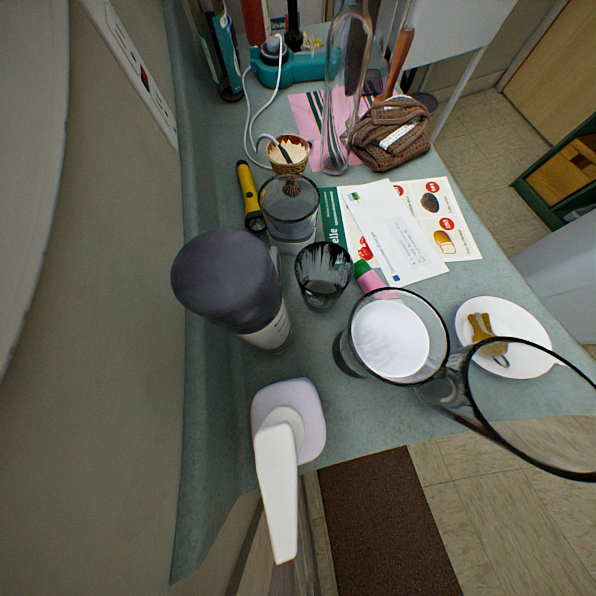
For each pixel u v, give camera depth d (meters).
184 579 0.176
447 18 1.105
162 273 0.207
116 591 0.130
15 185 0.103
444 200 0.396
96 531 0.120
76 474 0.114
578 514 0.957
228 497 0.216
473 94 1.979
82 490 0.115
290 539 0.101
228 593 0.228
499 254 0.352
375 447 0.256
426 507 0.936
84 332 0.125
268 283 0.116
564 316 1.066
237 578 0.239
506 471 0.989
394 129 0.425
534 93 1.773
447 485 0.966
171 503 0.168
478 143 1.768
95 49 0.209
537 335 0.284
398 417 0.267
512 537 0.923
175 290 0.111
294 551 0.100
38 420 0.103
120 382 0.140
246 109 0.500
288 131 0.474
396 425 0.264
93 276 0.138
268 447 0.112
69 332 0.119
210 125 0.476
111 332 0.141
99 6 0.229
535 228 1.460
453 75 1.822
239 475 0.243
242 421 0.265
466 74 1.340
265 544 0.311
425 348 0.175
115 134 0.195
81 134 0.161
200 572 0.194
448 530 0.921
